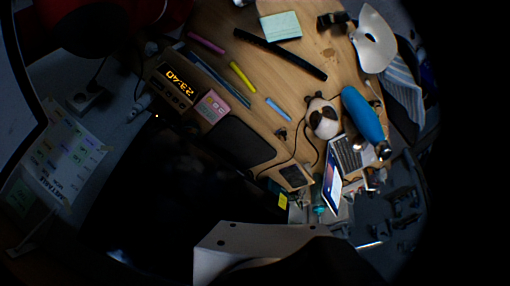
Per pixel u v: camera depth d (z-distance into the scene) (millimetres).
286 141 586
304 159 621
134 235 233
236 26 361
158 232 258
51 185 254
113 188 251
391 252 500
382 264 512
